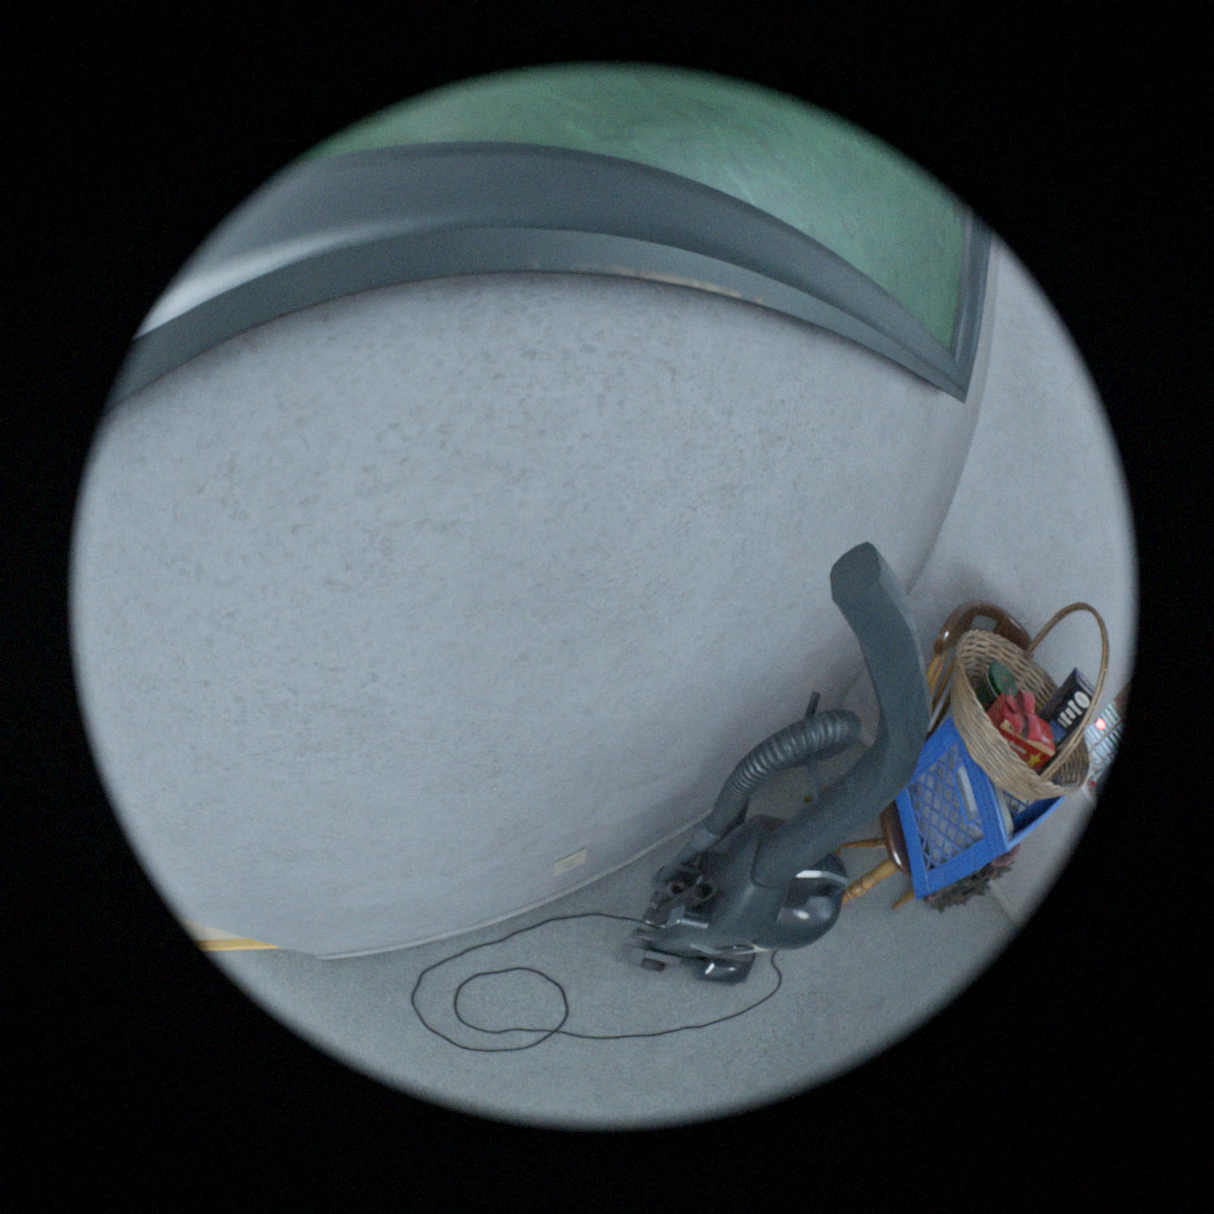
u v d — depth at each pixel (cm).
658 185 9.4
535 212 8.3
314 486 13.8
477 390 15.5
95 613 7.0
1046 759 33.3
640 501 24.3
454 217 7.2
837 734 35.4
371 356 12.1
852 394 29.2
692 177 10.6
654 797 66.1
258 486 12.1
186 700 13.4
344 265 6.4
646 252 10.5
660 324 17.6
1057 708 35.4
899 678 17.6
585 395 18.3
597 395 18.6
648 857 100.7
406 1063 35.8
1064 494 45.5
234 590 13.5
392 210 6.3
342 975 53.9
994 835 33.9
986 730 39.5
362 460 14.5
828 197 12.7
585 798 49.2
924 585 98.3
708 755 66.9
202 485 10.1
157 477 8.0
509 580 22.7
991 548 73.8
